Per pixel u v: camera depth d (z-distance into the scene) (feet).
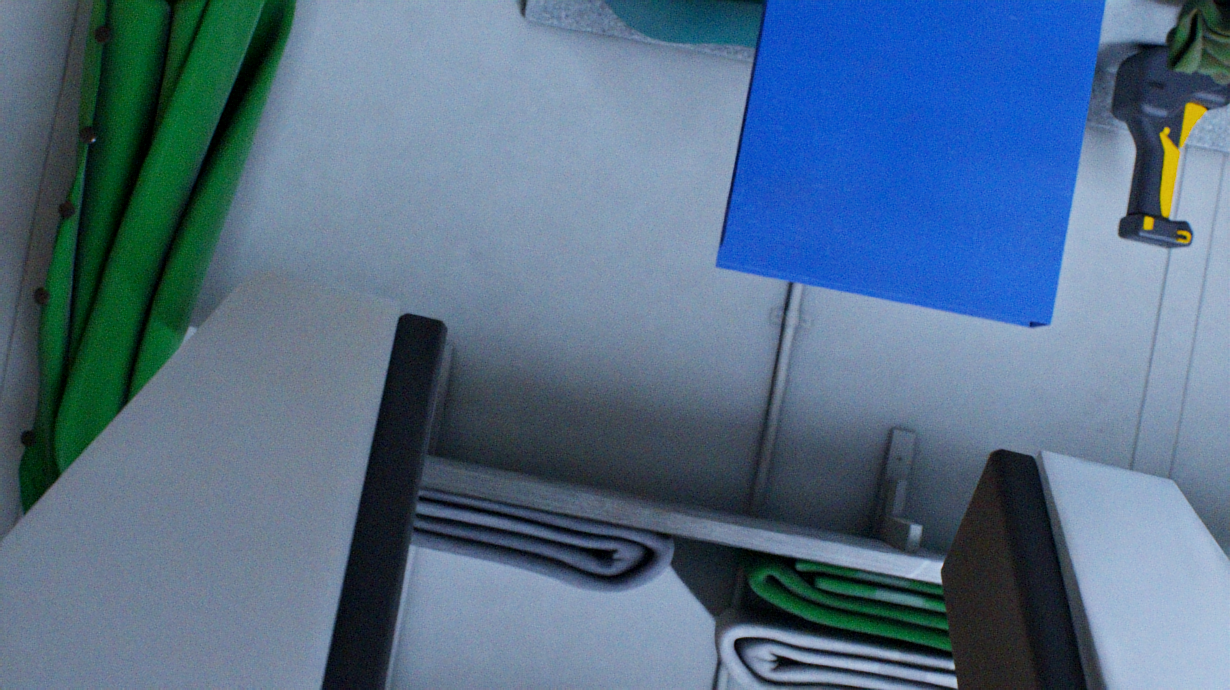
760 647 6.656
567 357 7.569
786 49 5.971
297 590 0.220
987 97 5.945
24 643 0.202
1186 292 7.493
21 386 7.642
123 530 0.222
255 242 7.629
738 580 7.478
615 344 7.565
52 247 7.657
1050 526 0.273
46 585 0.211
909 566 6.518
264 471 0.237
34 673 0.199
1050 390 7.499
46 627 0.205
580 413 7.560
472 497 6.665
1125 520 0.275
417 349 0.270
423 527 6.698
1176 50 6.079
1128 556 0.267
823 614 6.620
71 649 0.203
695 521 6.549
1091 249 7.512
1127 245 7.507
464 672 7.541
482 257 7.595
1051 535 0.271
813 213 5.951
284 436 0.244
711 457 7.536
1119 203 7.514
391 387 0.262
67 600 0.210
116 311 7.099
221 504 0.230
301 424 0.247
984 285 5.926
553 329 7.575
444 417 7.578
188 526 0.225
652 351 7.559
